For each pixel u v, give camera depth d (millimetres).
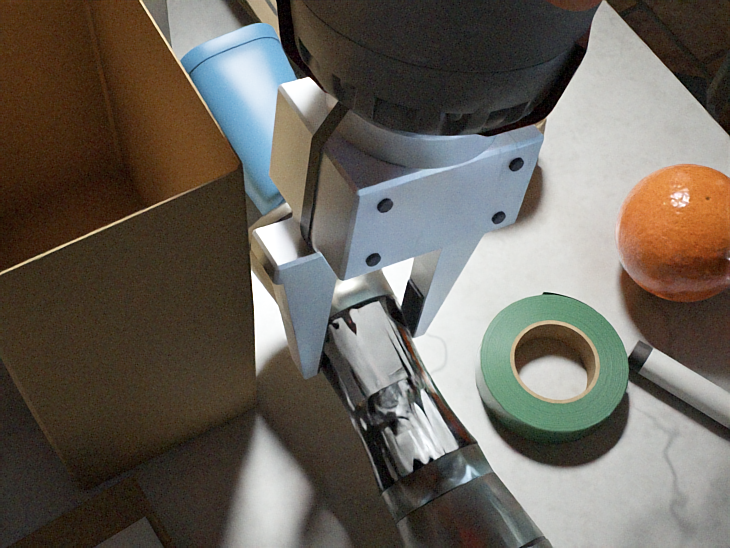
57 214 616
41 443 555
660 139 672
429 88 336
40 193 614
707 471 571
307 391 578
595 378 571
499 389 565
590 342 581
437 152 382
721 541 553
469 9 308
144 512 466
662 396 590
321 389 579
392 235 406
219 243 404
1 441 554
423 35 319
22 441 555
